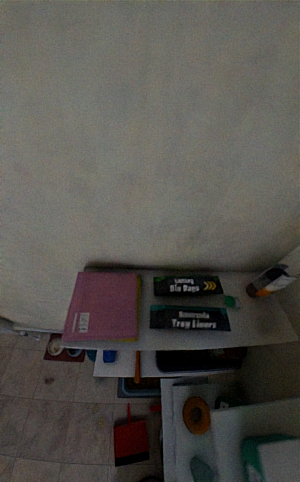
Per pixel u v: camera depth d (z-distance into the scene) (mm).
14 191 236
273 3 98
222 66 133
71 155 198
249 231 315
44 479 704
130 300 324
